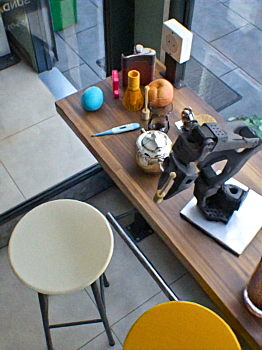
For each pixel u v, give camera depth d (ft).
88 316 5.983
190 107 4.031
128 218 6.924
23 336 5.813
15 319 5.947
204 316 3.829
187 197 3.432
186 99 4.094
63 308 6.046
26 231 4.316
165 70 4.324
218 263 3.098
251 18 10.218
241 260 3.114
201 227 3.235
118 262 6.469
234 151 2.957
